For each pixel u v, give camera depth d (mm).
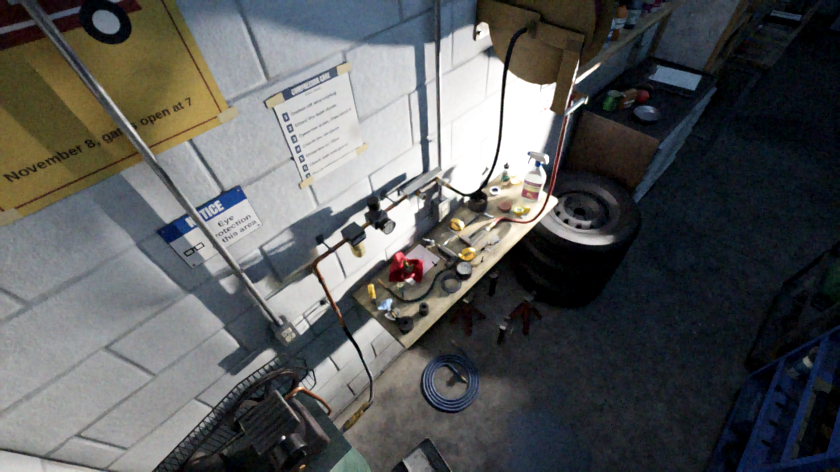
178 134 745
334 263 1343
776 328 2232
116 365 920
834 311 1675
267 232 1044
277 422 924
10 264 661
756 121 3762
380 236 1466
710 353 2288
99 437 999
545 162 1646
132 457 1125
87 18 567
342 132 1047
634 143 2148
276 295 1210
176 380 1090
